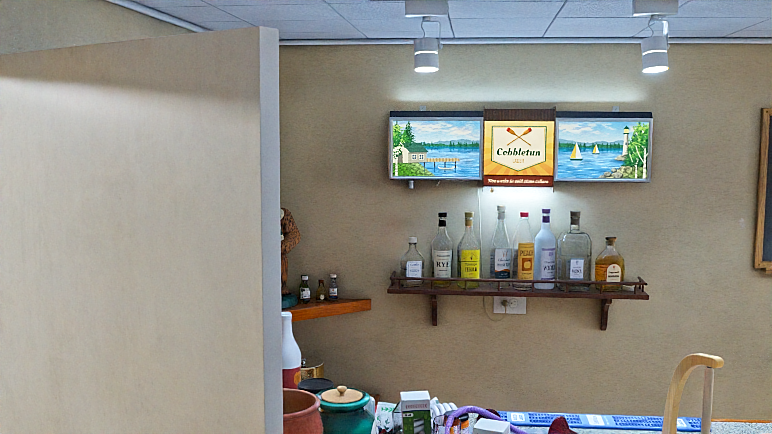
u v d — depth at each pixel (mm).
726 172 2956
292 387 2172
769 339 3004
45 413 1286
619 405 3097
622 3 2173
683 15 2370
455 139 2961
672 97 2949
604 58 2961
